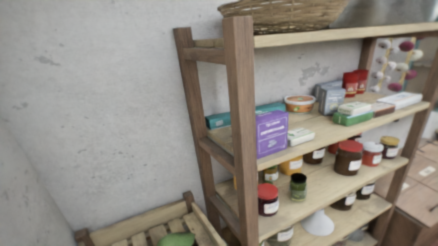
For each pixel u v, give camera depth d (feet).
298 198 2.721
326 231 3.462
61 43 1.841
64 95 1.988
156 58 2.224
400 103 2.845
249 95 1.559
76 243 2.474
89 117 2.150
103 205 2.573
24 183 1.814
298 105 2.901
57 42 1.827
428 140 6.180
